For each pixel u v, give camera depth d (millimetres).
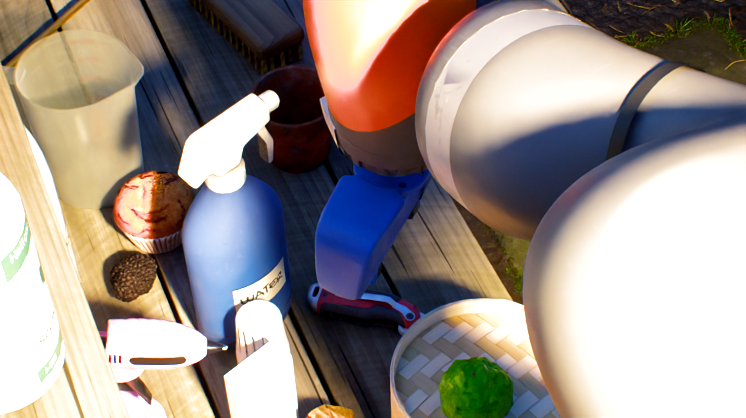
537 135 856
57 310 1007
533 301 738
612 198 715
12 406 948
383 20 1018
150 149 1575
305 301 1436
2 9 1729
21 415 953
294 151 1514
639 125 836
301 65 1536
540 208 872
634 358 698
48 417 951
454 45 921
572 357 716
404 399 1218
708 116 810
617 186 720
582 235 714
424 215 1503
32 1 1736
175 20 1707
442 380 1174
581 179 753
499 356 1235
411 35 1028
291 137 1491
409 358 1244
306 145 1509
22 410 955
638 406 701
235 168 1268
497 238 2519
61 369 975
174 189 1451
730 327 699
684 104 828
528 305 745
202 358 1396
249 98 1255
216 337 1384
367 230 1175
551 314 722
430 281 1447
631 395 701
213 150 1232
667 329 696
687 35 2832
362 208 1187
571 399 728
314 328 1415
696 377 697
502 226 905
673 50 2806
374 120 1097
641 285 697
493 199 883
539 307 732
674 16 2868
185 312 1432
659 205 706
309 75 1535
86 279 1462
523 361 1232
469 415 1153
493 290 1438
